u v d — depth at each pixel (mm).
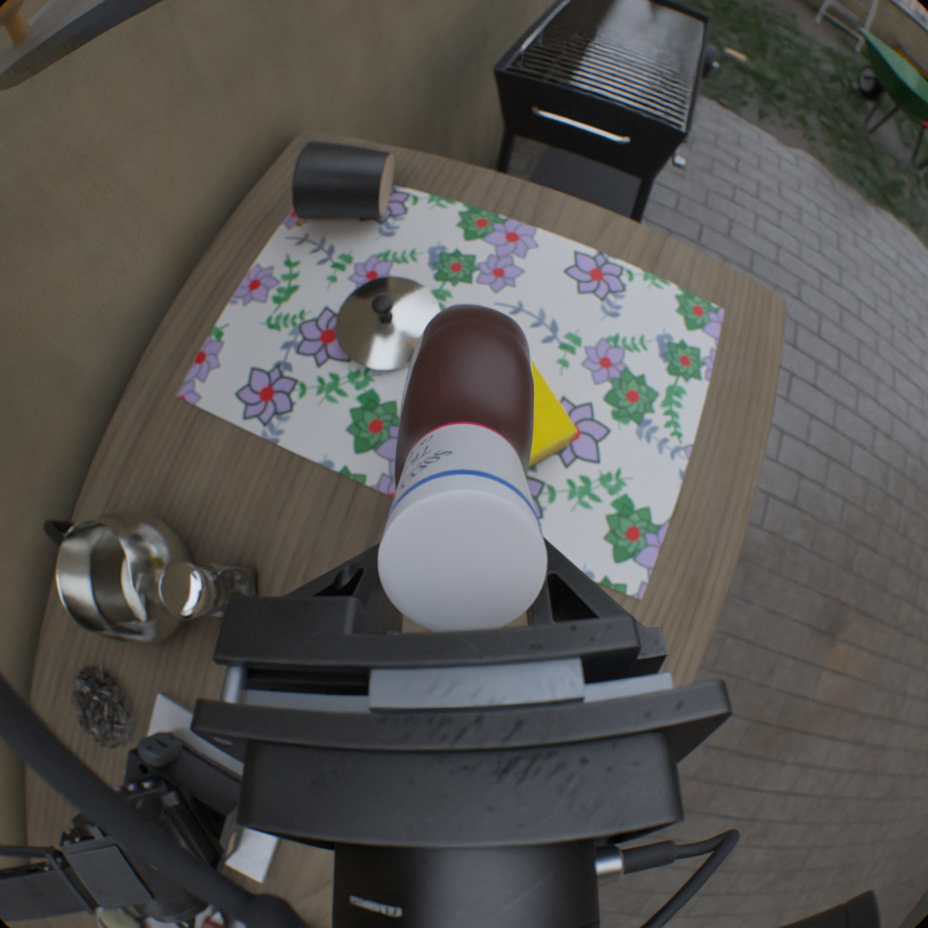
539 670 87
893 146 1615
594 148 655
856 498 1187
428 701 85
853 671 1072
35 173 216
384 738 77
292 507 396
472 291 434
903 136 1671
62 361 342
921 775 938
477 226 450
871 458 1213
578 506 393
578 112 587
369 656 90
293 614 98
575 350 421
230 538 390
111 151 280
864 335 1307
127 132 284
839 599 1124
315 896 316
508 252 443
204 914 298
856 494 1189
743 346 424
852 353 1290
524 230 449
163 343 431
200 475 402
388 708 85
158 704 347
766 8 1980
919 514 1168
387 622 125
